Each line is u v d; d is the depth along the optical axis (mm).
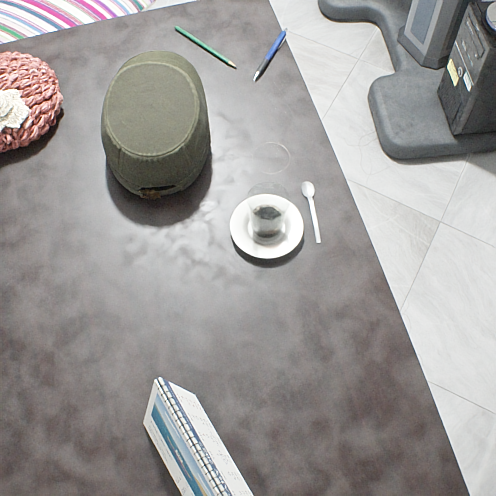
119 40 1214
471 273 1820
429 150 1945
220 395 911
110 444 880
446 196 1934
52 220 1038
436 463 865
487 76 1700
